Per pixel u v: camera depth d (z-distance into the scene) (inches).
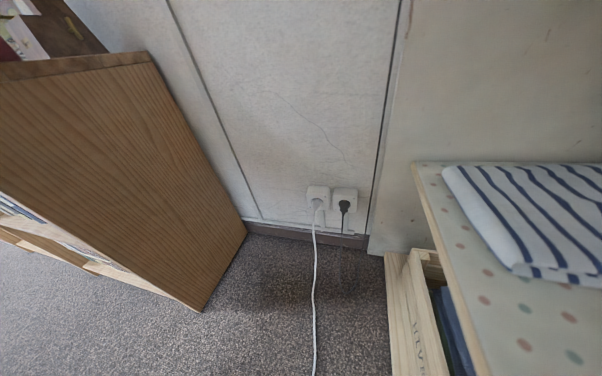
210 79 17.25
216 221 26.33
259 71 15.58
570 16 8.94
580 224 8.48
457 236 9.87
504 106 11.86
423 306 14.19
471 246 9.33
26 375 22.15
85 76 12.99
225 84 17.16
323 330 21.04
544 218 8.94
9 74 10.20
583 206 8.99
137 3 14.72
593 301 6.98
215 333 22.49
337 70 13.98
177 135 19.84
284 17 12.77
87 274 32.70
